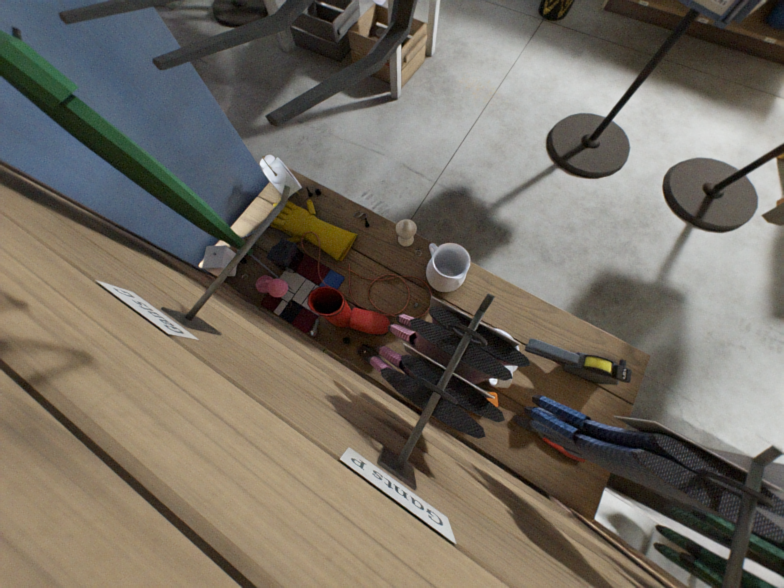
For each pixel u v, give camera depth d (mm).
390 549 103
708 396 1347
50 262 172
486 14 2214
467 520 185
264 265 917
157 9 2379
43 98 278
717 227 1583
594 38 2092
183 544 60
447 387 236
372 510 122
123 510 59
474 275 898
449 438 647
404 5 85
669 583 516
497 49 2094
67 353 98
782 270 1518
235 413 131
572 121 1826
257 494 88
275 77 2089
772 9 1881
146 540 56
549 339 830
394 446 256
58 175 567
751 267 1529
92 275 197
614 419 761
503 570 145
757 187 1673
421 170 1795
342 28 1940
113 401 89
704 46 2029
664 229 1614
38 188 458
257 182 1018
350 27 1867
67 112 304
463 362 242
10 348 84
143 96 621
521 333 838
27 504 50
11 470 54
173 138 713
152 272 356
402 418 479
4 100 468
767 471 597
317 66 2108
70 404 78
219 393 141
